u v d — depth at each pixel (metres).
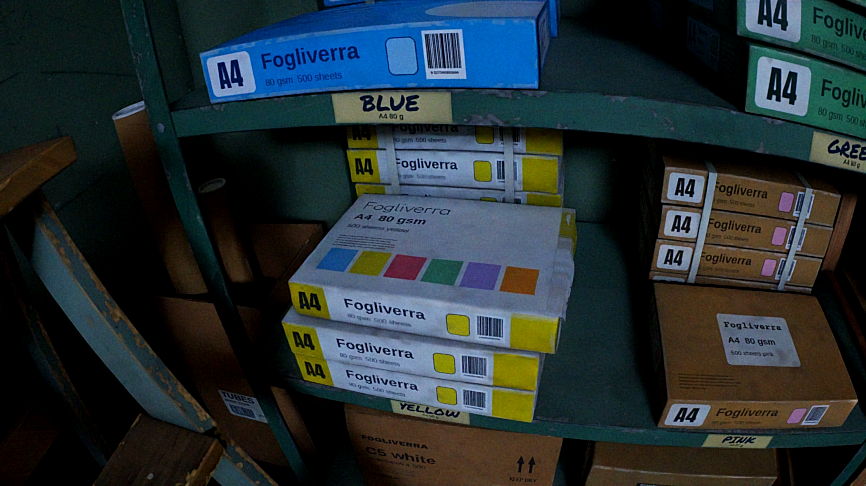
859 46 0.207
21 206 0.279
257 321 0.811
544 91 0.332
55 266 0.306
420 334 0.523
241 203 1.148
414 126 0.639
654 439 0.501
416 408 0.594
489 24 0.311
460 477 0.801
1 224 0.334
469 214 0.620
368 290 0.518
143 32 0.398
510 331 0.475
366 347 0.549
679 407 0.465
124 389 0.870
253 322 0.816
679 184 0.557
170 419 0.385
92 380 0.787
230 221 0.958
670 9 0.448
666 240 0.608
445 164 0.658
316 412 1.017
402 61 0.349
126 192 0.848
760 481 0.582
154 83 0.431
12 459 0.415
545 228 0.574
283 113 0.413
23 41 0.547
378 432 0.778
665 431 0.488
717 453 0.644
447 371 0.529
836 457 0.563
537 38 0.312
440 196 0.689
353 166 0.708
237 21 0.868
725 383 0.460
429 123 0.378
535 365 0.483
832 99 0.234
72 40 0.648
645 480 0.668
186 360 0.961
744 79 0.267
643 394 0.537
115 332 0.330
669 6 0.451
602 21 0.639
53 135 0.658
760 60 0.248
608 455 0.698
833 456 0.576
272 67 0.384
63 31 0.622
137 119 0.687
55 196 0.683
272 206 1.122
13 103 0.562
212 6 0.860
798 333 0.487
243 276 1.026
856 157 0.249
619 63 0.395
